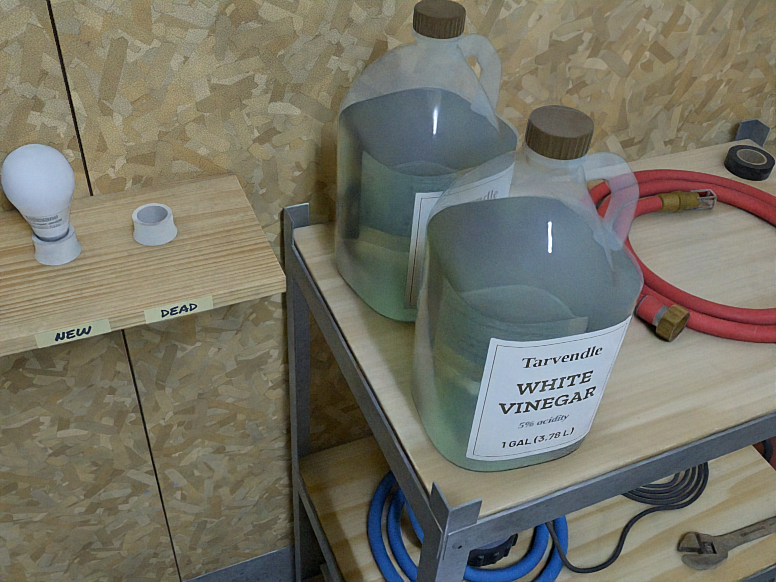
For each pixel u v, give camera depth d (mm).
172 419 1058
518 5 856
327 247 882
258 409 1116
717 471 1224
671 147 1112
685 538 1113
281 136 842
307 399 1117
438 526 627
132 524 1171
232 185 823
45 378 925
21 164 643
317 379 1126
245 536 1313
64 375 934
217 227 767
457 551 648
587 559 1095
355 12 784
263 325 1013
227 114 800
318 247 881
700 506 1173
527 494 650
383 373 743
